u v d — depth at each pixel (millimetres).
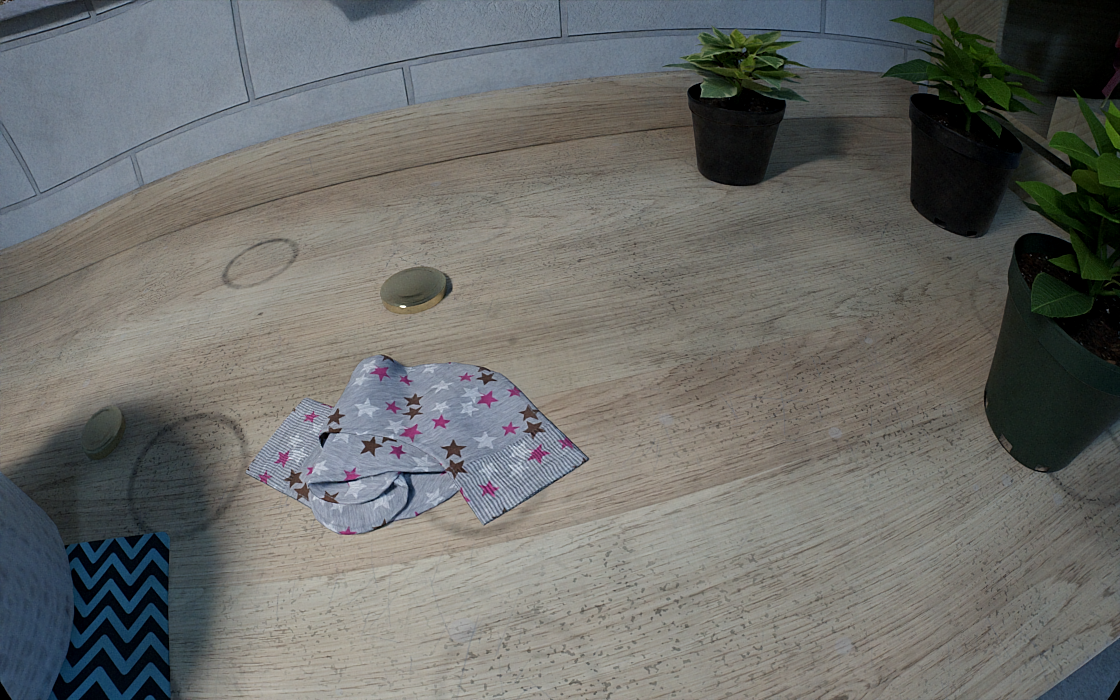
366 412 394
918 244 558
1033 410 306
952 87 530
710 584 310
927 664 245
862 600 288
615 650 285
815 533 327
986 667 230
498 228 606
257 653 277
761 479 361
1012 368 325
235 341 494
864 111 840
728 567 317
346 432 382
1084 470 315
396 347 475
